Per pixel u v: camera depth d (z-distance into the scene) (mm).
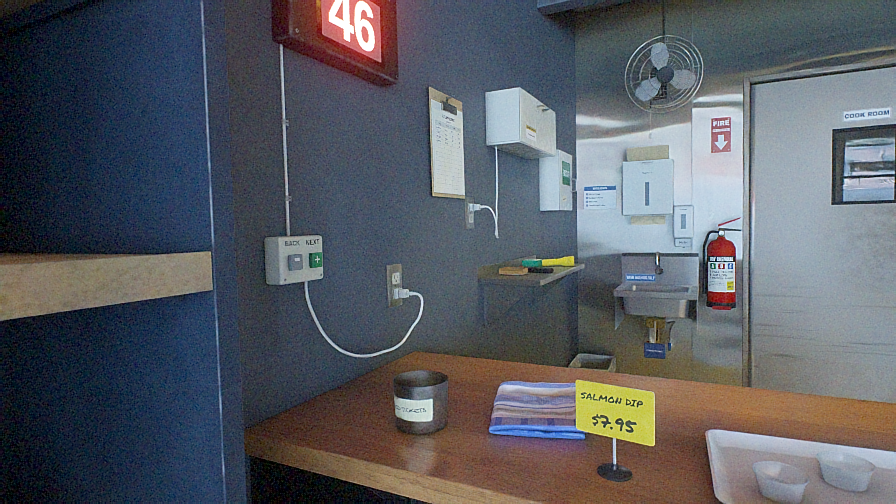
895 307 2634
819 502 627
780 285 2860
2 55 567
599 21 3188
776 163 2838
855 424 868
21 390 589
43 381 565
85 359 523
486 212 1937
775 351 2889
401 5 1392
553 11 2564
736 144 2884
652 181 3000
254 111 937
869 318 2686
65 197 524
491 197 1983
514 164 2223
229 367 439
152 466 480
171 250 450
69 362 538
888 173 5507
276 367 986
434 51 1563
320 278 1035
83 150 504
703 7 2922
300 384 1045
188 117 430
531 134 1980
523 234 2334
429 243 1535
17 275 304
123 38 465
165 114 443
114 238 488
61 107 518
